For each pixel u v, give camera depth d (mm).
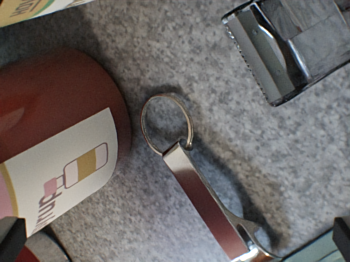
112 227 251
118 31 207
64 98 194
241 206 206
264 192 198
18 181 170
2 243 115
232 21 127
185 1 187
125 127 215
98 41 215
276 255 198
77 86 201
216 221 198
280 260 205
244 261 202
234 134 196
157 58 202
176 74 200
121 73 214
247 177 199
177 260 235
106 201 246
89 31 215
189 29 190
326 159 179
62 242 278
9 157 173
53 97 191
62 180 187
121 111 213
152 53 202
